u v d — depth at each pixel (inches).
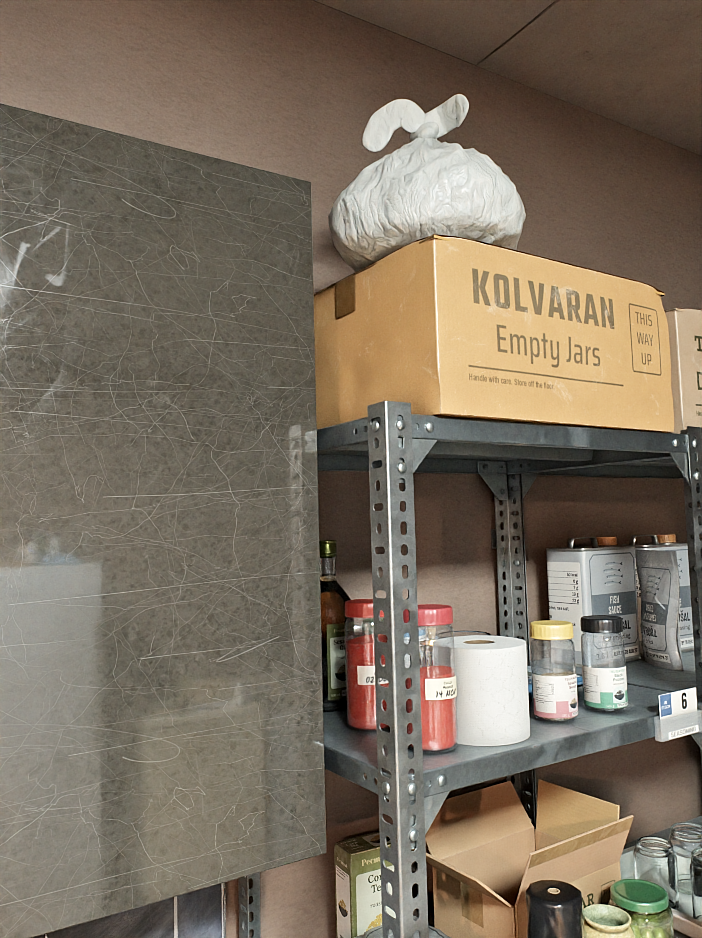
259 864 34.44
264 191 37.54
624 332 43.78
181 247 34.96
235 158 51.90
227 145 51.65
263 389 36.58
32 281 31.33
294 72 55.05
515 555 60.62
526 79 67.20
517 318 39.01
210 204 35.92
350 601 42.44
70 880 30.18
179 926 45.12
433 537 58.22
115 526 32.29
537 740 38.47
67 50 46.38
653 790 69.24
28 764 29.72
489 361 37.69
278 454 36.72
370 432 35.49
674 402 52.09
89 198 32.88
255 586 35.49
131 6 48.82
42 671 30.28
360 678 40.88
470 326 37.21
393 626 33.76
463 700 38.18
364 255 40.59
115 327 33.01
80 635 31.16
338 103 56.91
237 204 36.68
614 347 43.15
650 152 77.24
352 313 42.13
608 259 72.23
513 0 57.10
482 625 60.08
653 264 75.92
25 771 29.65
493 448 48.60
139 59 48.81
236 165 36.83
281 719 35.62
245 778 34.43
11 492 30.23
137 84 48.59
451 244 37.07
